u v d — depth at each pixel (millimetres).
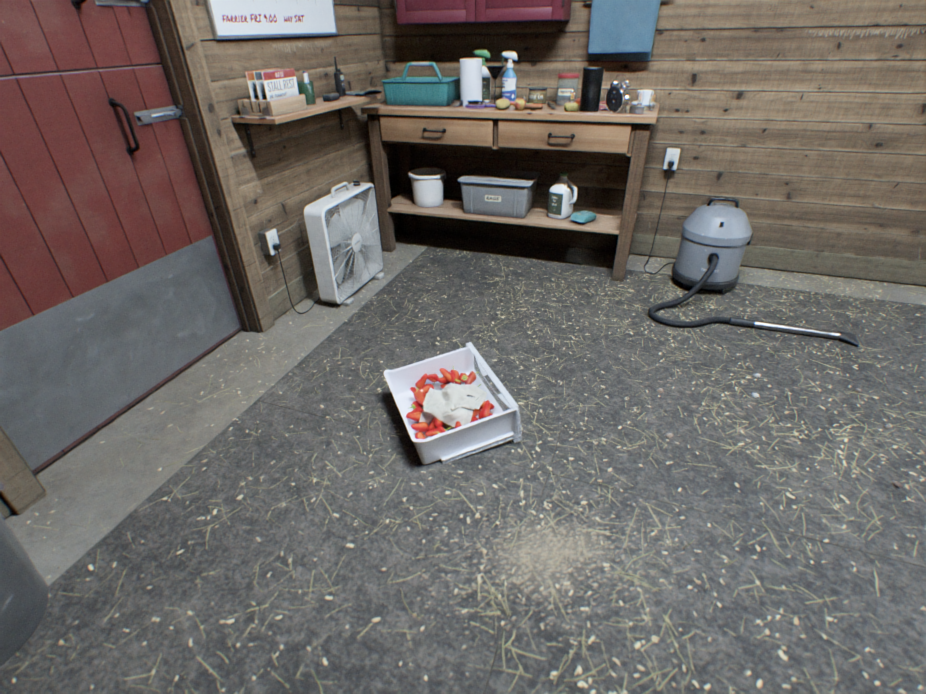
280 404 2020
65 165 1627
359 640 1233
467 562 1407
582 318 2564
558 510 1551
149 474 1713
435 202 3217
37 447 1694
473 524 1514
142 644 1235
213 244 2248
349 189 2676
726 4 2450
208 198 2140
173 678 1168
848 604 1284
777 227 2882
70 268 1696
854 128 2528
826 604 1286
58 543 1486
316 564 1411
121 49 1729
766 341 2345
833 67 2435
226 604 1317
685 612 1275
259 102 2051
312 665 1186
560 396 2028
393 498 1604
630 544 1445
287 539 1482
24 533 1519
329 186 2838
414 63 2862
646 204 3062
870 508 1535
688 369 2168
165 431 1897
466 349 2058
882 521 1494
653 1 2468
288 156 2476
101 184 1744
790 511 1531
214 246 2255
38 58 1507
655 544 1443
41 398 1679
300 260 2707
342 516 1548
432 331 2484
